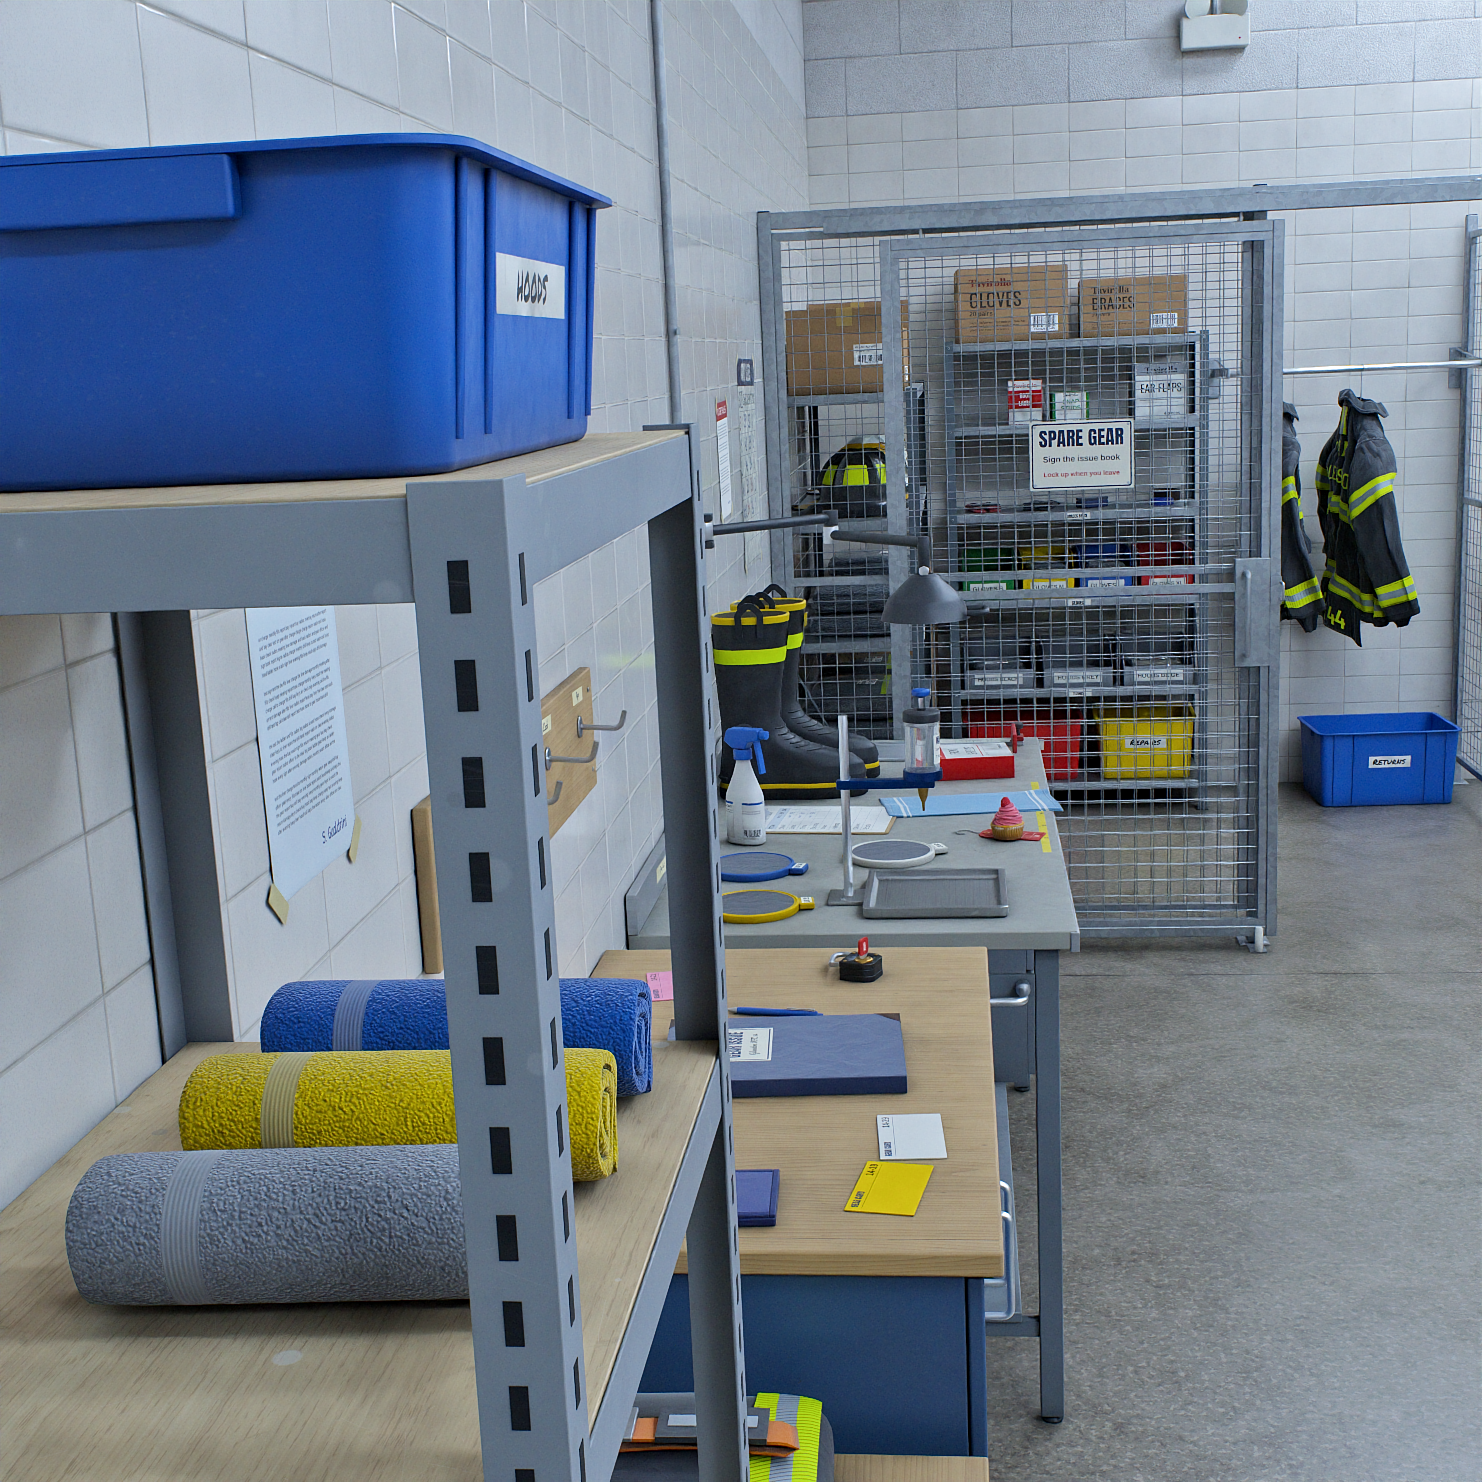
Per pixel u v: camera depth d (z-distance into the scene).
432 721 0.732
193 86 1.446
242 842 1.512
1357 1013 5.231
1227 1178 4.242
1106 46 7.464
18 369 0.823
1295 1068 4.860
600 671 3.023
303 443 0.818
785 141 6.638
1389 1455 3.171
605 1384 0.893
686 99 4.158
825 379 5.871
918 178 7.641
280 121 1.632
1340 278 7.541
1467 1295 3.683
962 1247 1.943
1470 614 7.746
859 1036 2.491
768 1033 2.516
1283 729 7.923
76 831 1.230
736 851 3.705
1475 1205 4.058
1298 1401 3.343
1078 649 7.893
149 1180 0.951
